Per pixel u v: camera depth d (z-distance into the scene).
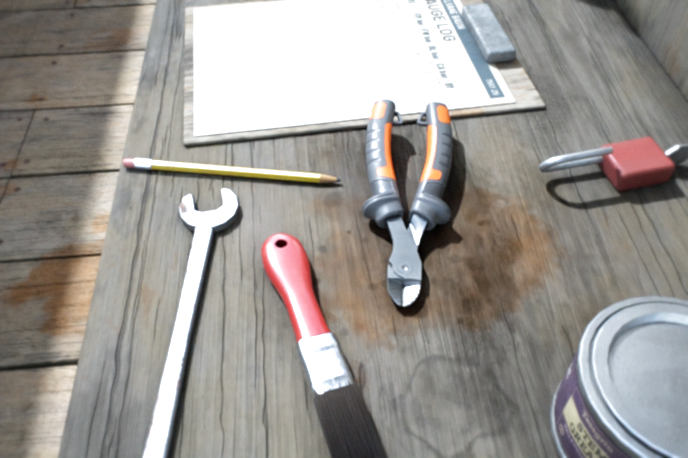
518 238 0.463
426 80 0.585
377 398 0.380
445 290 0.432
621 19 0.664
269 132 0.539
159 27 0.658
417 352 0.400
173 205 0.487
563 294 0.430
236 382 0.387
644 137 0.538
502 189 0.497
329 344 0.386
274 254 0.435
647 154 0.494
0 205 1.749
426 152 0.526
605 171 0.503
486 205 0.485
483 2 0.682
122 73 2.161
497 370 0.392
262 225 0.473
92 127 1.969
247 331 0.411
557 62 0.612
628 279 0.438
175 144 0.535
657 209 0.482
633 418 0.300
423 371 0.391
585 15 0.670
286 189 0.498
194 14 0.665
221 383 0.387
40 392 1.375
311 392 0.371
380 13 0.665
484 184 0.501
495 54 0.595
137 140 0.539
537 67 0.607
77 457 0.357
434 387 0.384
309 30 0.643
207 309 0.423
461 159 0.520
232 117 0.550
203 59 0.610
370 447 0.345
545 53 0.622
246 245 0.460
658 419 0.305
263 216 0.479
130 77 2.146
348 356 0.399
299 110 0.557
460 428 0.367
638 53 0.622
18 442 1.300
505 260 0.449
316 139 0.538
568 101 0.571
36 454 1.283
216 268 0.446
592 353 0.329
